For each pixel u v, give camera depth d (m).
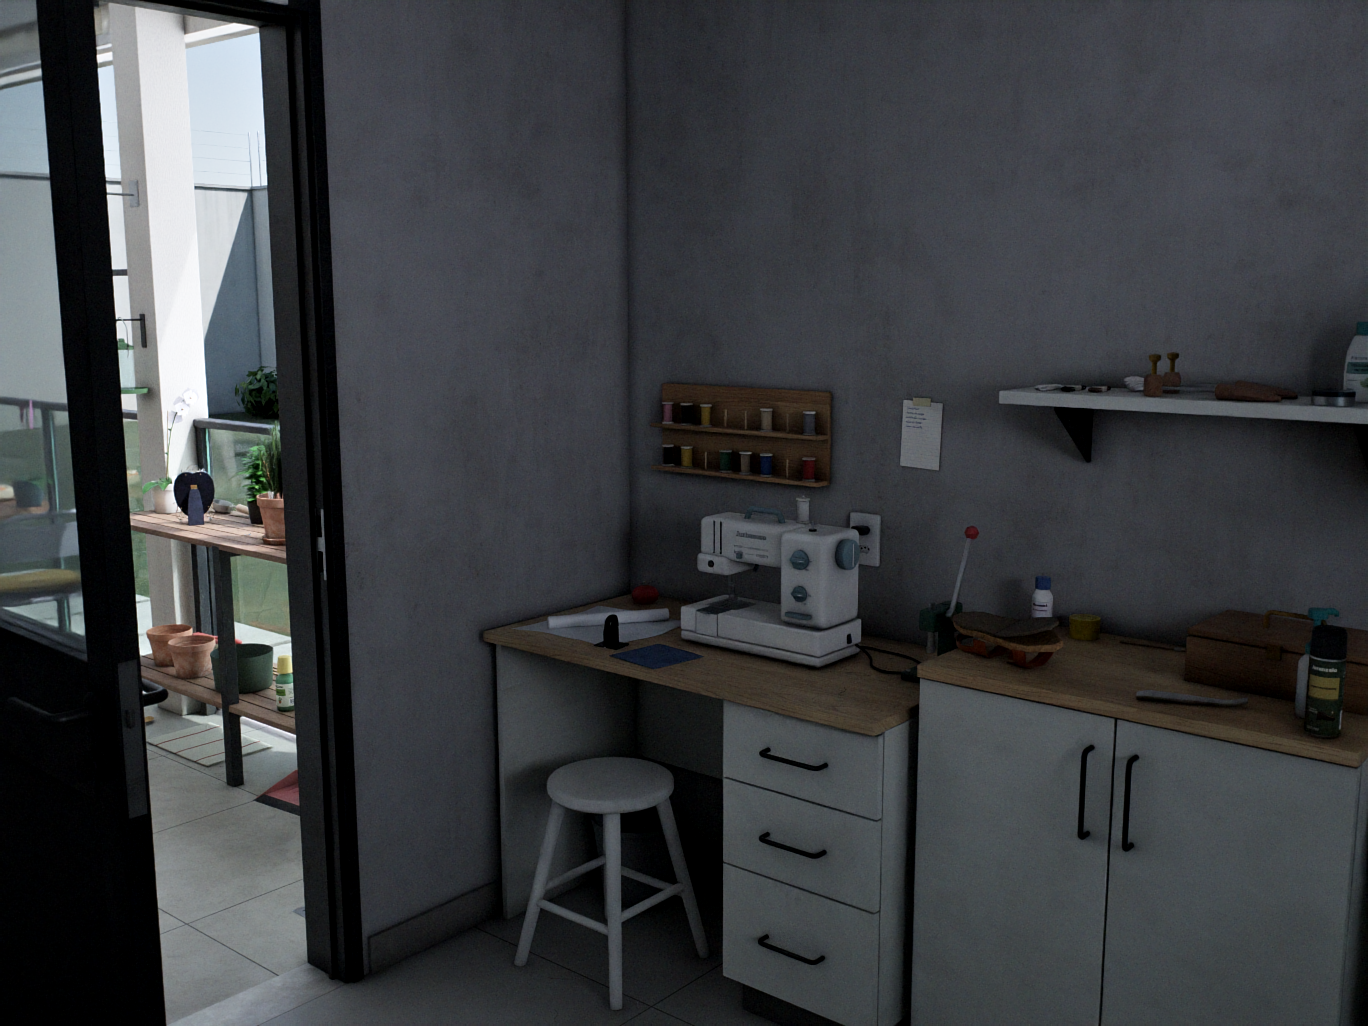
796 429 3.222
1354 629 2.423
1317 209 2.431
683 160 3.357
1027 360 2.831
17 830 1.892
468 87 3.057
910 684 2.779
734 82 3.226
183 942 3.252
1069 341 2.766
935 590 3.047
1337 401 2.265
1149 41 2.585
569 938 3.267
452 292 3.084
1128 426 2.709
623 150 3.466
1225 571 2.621
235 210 17.677
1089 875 2.399
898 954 2.692
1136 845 2.334
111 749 1.624
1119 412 2.717
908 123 2.940
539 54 3.211
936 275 2.944
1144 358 2.670
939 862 2.600
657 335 3.486
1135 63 2.608
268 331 17.992
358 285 2.885
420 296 3.015
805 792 2.677
